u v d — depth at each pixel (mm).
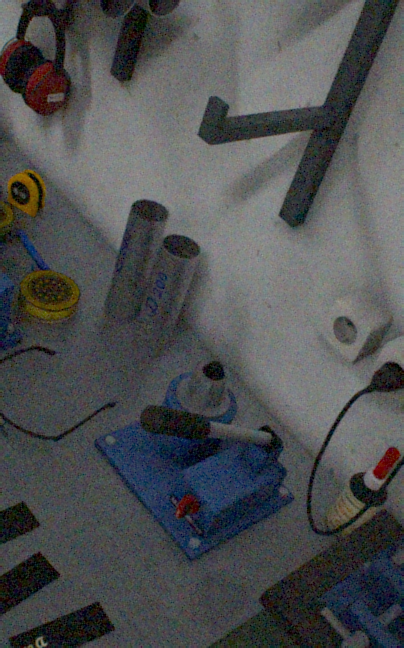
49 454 1083
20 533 974
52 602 923
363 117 993
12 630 882
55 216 1484
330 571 823
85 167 1474
